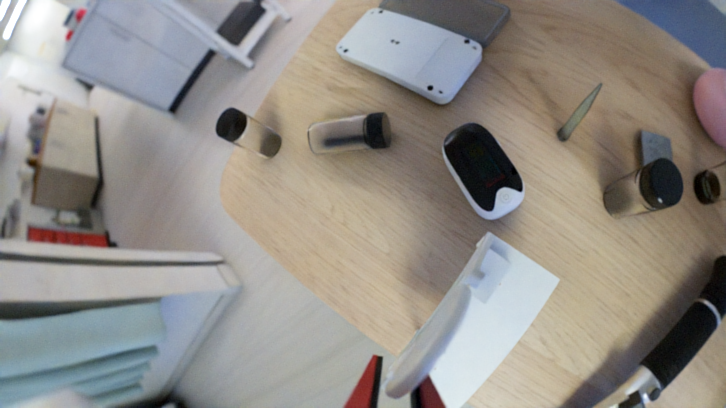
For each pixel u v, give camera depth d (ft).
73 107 7.827
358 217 0.680
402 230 0.639
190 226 4.927
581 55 0.524
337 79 0.761
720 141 0.307
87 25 2.656
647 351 0.384
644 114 0.450
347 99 0.739
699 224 0.363
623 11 0.469
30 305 1.179
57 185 5.716
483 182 0.500
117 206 6.641
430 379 0.228
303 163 0.758
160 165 5.739
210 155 4.971
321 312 3.697
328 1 4.550
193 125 5.396
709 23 0.745
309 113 0.777
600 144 0.496
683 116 0.396
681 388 0.308
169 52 4.572
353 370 3.427
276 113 0.824
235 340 4.183
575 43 0.531
